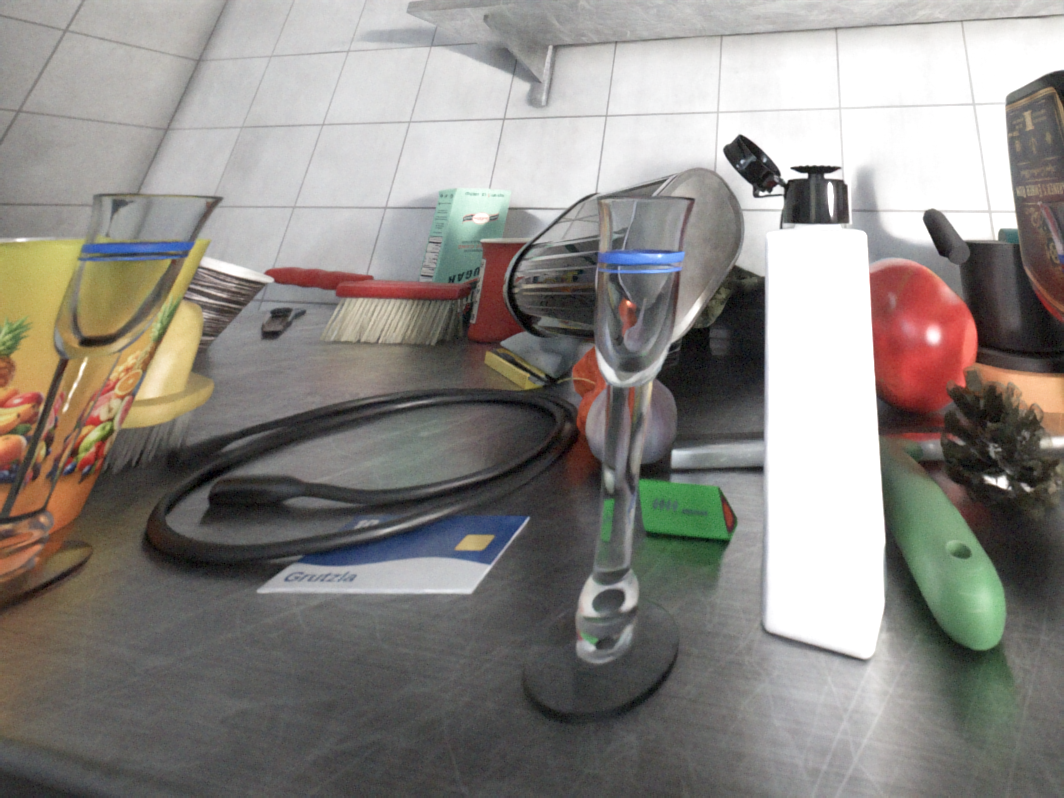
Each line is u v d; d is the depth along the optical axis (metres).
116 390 0.257
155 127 1.031
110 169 0.967
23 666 0.167
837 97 0.796
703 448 0.304
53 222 0.896
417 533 0.237
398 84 0.975
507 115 0.901
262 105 1.022
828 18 0.784
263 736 0.146
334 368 0.490
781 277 0.225
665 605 0.196
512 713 0.153
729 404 0.405
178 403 0.304
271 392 0.423
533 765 0.139
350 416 0.364
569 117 0.876
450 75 0.959
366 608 0.193
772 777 0.136
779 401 0.208
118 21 0.991
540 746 0.144
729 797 0.132
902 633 0.184
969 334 0.393
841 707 0.156
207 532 0.238
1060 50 0.756
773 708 0.155
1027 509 0.263
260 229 0.913
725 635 0.182
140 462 0.298
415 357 0.529
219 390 0.427
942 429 0.340
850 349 0.207
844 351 0.207
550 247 0.439
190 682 0.162
